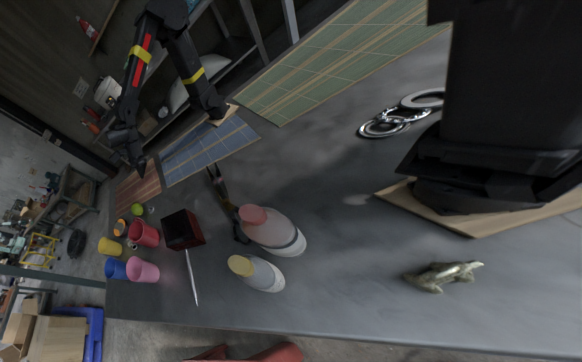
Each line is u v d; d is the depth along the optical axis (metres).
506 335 0.163
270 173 0.385
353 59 0.350
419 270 0.208
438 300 0.193
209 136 0.580
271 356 0.500
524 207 0.172
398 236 0.229
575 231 0.159
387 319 0.211
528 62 0.093
